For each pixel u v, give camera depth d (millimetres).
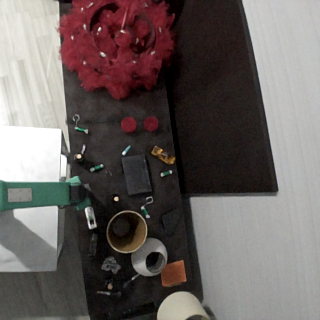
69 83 1148
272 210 760
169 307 1024
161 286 1145
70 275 1632
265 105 745
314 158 603
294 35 613
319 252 605
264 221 798
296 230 676
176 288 1162
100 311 1063
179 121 1290
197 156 1139
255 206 833
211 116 996
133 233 1097
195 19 1040
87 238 1088
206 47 983
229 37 841
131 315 1227
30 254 1052
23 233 1056
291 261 700
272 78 707
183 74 1196
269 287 797
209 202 1132
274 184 725
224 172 947
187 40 1126
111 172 1148
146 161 1198
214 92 961
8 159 1075
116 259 1108
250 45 764
